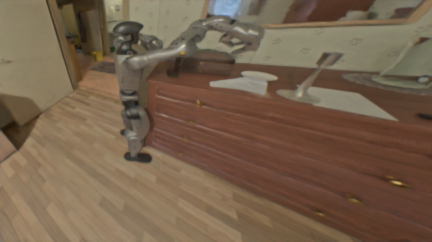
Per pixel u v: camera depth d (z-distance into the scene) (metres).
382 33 0.529
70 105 1.735
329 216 0.574
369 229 0.513
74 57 2.190
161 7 0.904
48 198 0.828
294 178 0.577
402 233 0.465
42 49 1.492
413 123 0.345
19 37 1.266
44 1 1.406
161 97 0.747
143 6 0.963
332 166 0.482
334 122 0.423
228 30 0.410
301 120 0.468
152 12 0.949
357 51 0.579
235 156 0.677
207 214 0.694
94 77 2.504
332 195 0.525
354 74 0.575
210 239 0.618
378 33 0.533
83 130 1.315
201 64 0.707
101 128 1.315
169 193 0.790
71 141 1.208
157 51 0.461
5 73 1.224
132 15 1.038
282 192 0.632
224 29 0.412
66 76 1.886
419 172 0.380
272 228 0.630
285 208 0.686
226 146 0.673
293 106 0.450
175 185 0.824
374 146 0.403
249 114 0.547
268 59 0.743
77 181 0.900
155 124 0.888
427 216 0.417
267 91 0.529
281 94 0.494
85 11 3.328
